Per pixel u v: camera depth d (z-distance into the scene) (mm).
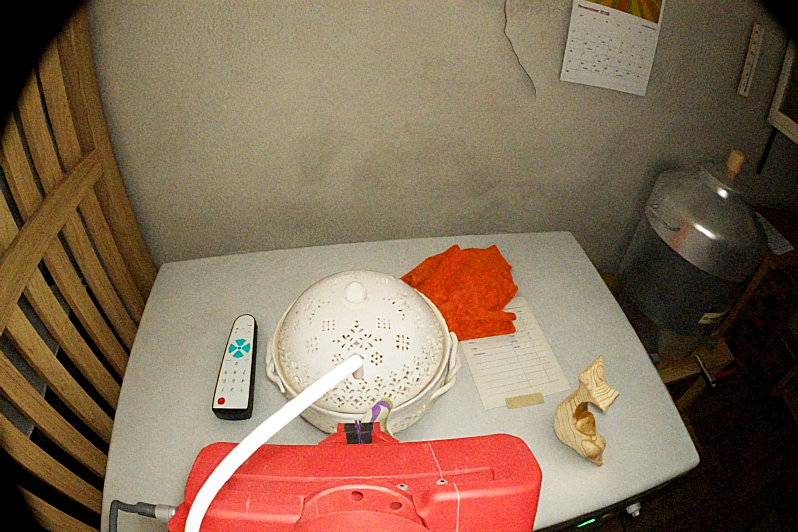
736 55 674
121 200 679
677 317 844
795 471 1182
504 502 170
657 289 857
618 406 577
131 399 518
